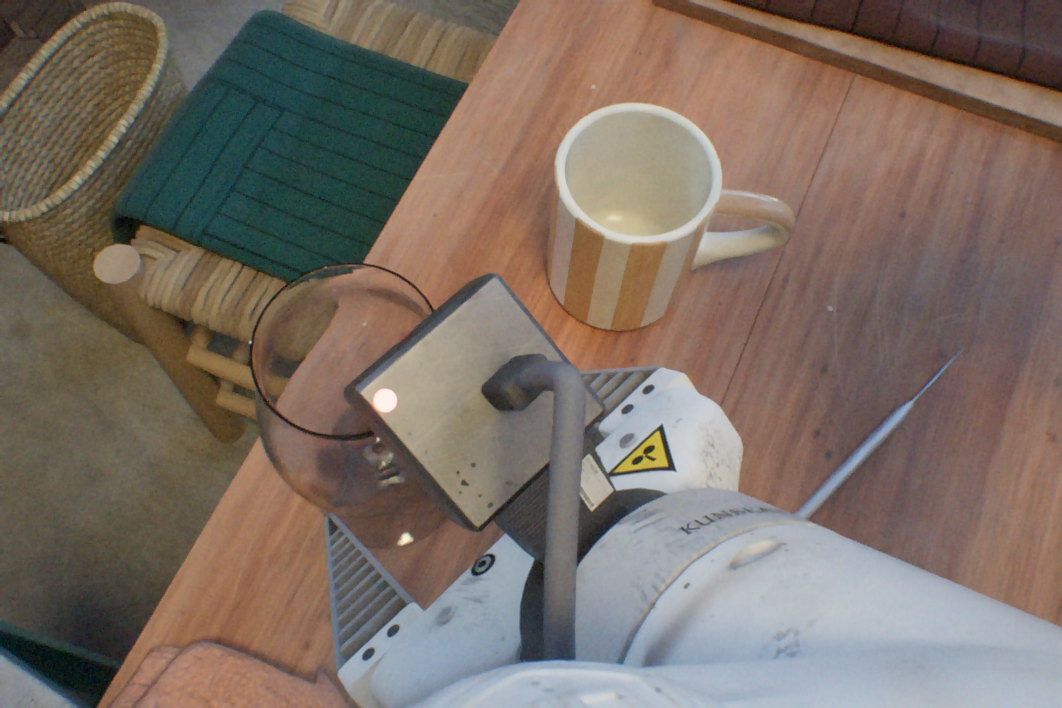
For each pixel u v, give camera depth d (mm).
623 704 112
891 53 624
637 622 197
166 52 1074
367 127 990
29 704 608
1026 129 618
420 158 977
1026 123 614
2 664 617
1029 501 525
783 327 561
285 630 487
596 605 209
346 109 998
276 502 512
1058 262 584
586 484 234
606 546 219
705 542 203
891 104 625
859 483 526
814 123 618
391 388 216
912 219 592
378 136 986
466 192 590
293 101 998
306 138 980
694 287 569
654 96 622
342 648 308
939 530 518
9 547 1251
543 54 632
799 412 541
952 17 624
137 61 1164
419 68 1022
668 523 215
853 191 599
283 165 961
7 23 1318
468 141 604
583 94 621
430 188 590
